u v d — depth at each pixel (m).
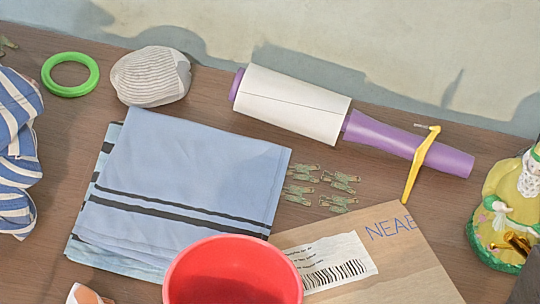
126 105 1.170
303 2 1.152
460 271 1.073
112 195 1.086
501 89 1.175
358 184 1.127
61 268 1.050
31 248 1.061
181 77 1.149
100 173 1.099
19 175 0.999
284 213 1.101
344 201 1.112
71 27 1.258
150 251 1.051
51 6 1.241
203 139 1.131
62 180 1.109
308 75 1.226
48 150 1.130
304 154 1.146
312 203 1.110
